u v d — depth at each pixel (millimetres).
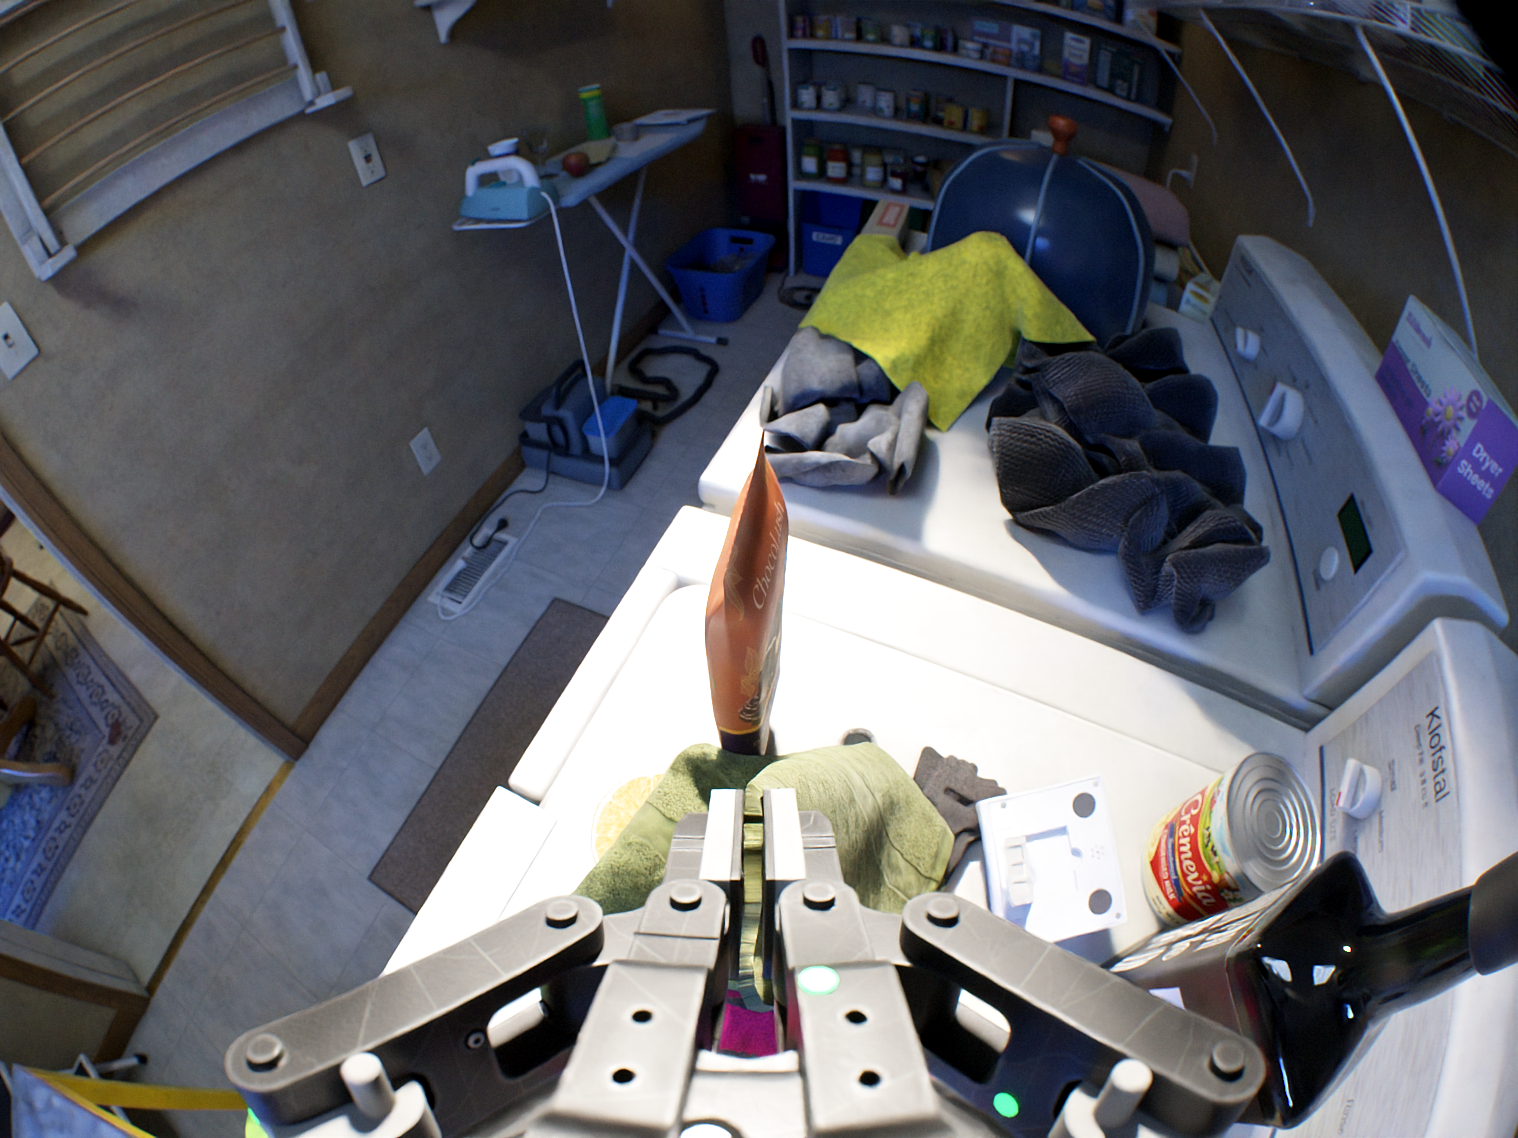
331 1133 53
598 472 1807
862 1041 54
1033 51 1349
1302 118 408
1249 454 468
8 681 1858
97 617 1963
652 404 2039
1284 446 393
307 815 1384
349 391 1285
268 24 666
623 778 371
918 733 359
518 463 1941
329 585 1432
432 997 70
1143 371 447
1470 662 134
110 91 502
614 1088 51
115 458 839
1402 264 272
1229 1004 129
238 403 1041
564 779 376
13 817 1456
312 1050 59
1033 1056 57
